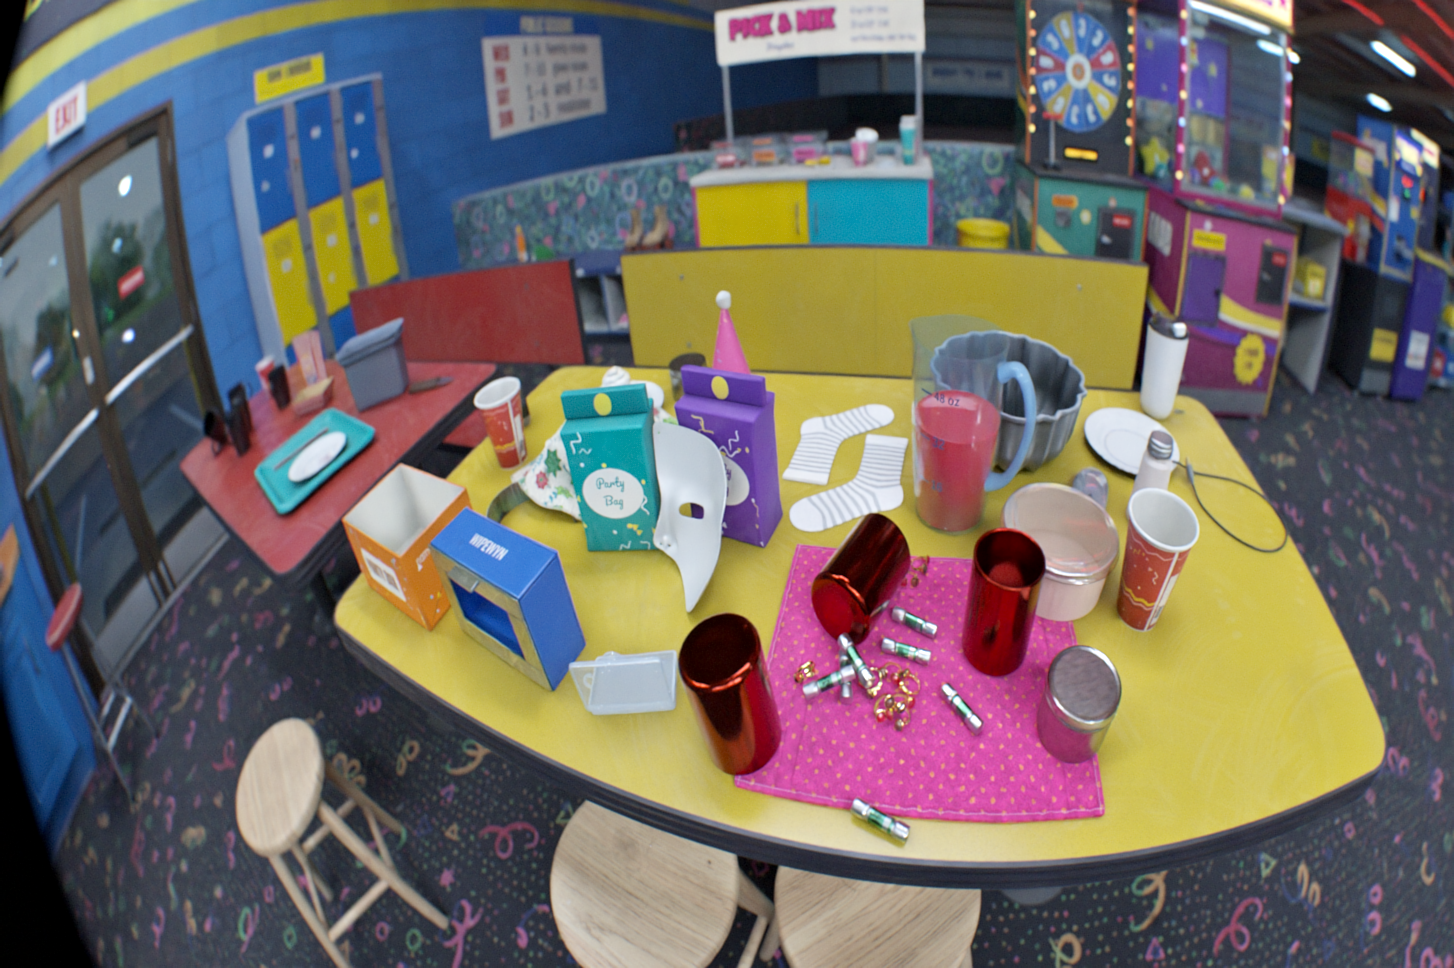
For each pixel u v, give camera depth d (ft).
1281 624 1.430
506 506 2.465
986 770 1.345
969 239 8.742
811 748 1.477
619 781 1.403
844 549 1.796
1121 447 2.540
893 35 8.764
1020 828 1.194
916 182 8.105
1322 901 1.666
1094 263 3.842
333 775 2.416
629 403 2.088
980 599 1.538
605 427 2.037
